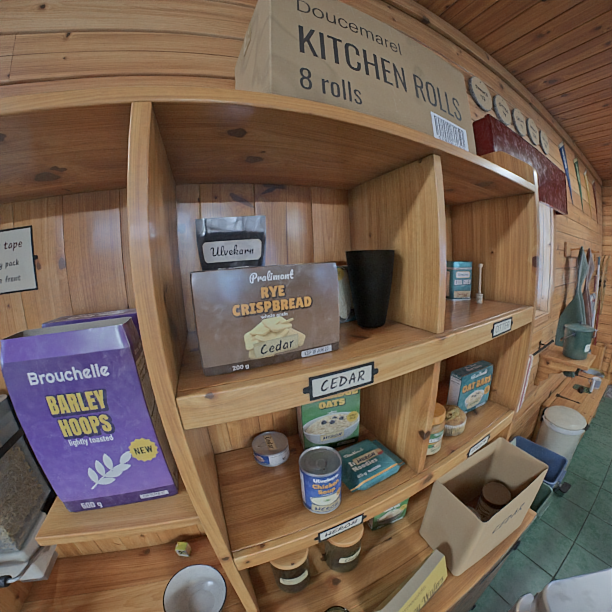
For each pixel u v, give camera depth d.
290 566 0.377
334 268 0.339
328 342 0.349
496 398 0.647
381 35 0.299
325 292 0.336
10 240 0.313
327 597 0.393
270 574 0.454
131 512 0.270
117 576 0.383
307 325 0.330
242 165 0.388
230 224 0.425
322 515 0.373
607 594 0.215
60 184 0.301
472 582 0.369
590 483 1.104
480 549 0.394
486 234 0.642
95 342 0.256
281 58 0.240
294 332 0.323
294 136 0.299
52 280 0.362
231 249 0.420
